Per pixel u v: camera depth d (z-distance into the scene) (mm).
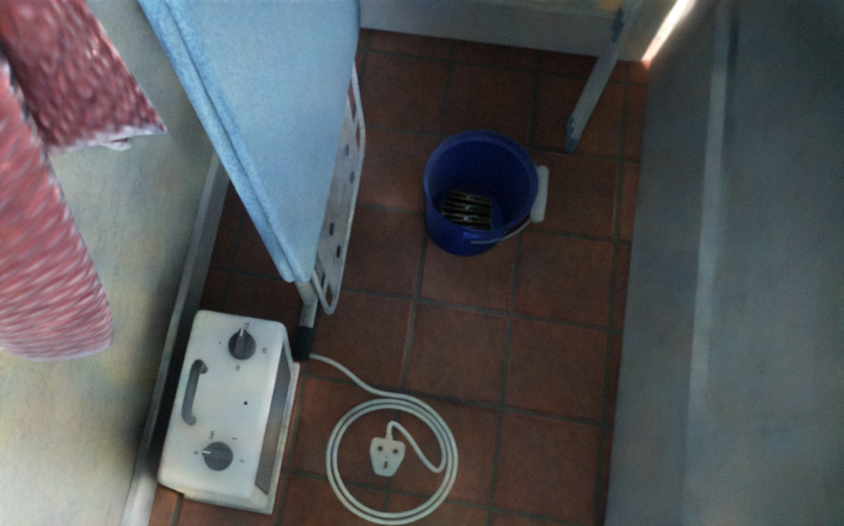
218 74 468
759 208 752
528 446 1049
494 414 1064
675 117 1043
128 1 701
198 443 837
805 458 593
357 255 1147
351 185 1050
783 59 765
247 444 834
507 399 1070
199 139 1026
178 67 452
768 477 640
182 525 1038
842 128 634
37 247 235
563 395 1068
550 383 1074
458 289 1123
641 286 1044
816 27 711
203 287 1136
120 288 808
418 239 1150
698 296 851
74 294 269
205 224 1083
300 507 1038
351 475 1048
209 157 1097
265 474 929
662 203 1026
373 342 1104
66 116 309
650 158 1116
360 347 1103
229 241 1164
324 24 725
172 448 837
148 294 911
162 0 405
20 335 292
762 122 783
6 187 207
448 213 1157
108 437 849
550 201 1159
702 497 767
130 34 719
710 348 817
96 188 698
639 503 899
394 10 1216
